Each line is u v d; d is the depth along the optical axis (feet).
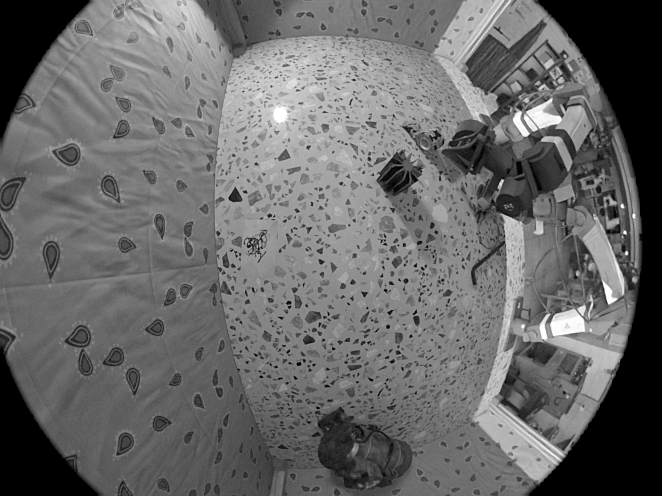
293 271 1.211
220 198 1.228
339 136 1.245
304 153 1.239
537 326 0.766
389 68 1.281
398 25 1.010
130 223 0.484
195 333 0.816
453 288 1.204
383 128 1.249
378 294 1.205
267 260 1.211
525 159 0.509
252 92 1.264
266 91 1.264
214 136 1.180
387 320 1.198
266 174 1.234
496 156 0.712
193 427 0.498
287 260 1.213
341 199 1.227
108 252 0.371
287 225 1.221
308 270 1.211
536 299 4.116
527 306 4.111
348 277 1.209
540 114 0.443
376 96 1.262
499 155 0.695
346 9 0.895
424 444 1.124
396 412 1.162
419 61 1.294
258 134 1.246
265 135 1.246
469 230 1.220
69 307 0.179
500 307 1.194
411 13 0.773
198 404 0.622
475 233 1.220
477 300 1.199
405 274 1.209
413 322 1.196
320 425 1.091
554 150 0.309
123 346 0.351
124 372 0.309
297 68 1.276
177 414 0.454
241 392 1.121
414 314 1.198
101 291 0.319
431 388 1.170
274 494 0.661
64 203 0.182
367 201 1.227
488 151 0.700
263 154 1.240
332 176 1.233
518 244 1.216
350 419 1.162
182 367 0.628
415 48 1.307
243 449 0.780
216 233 1.220
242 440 0.832
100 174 0.315
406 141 1.245
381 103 1.259
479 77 3.032
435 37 1.018
